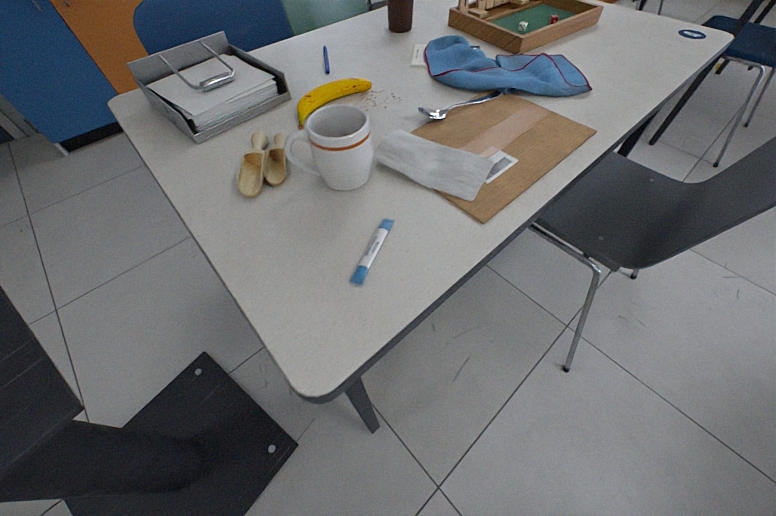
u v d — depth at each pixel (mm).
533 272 1225
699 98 1943
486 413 937
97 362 1052
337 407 955
